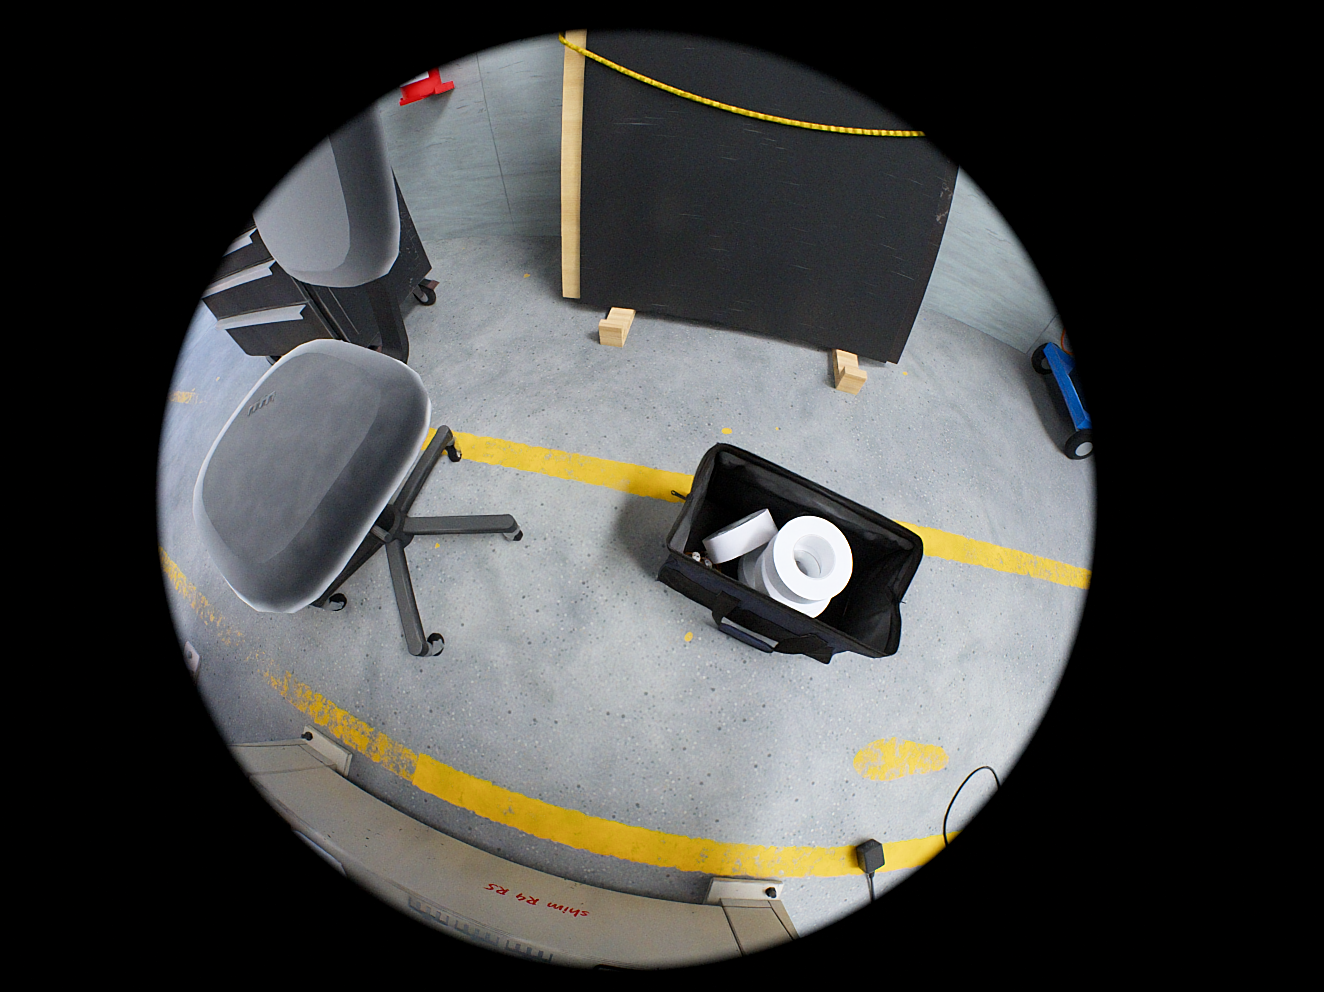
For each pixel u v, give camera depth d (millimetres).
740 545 698
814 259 904
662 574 760
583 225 988
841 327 1012
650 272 1050
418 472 816
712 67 598
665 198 891
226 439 453
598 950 309
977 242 898
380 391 464
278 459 425
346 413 451
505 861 511
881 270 860
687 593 776
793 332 1067
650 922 402
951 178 603
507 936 301
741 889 507
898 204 718
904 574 585
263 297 754
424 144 1071
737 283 1013
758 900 487
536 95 893
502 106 933
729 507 858
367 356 506
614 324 1061
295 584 361
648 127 757
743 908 458
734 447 642
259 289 723
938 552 813
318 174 248
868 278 889
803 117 640
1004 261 892
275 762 463
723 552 718
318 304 797
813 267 920
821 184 756
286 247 360
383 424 442
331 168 239
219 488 411
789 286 977
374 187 269
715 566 821
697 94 665
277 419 459
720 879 526
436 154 1119
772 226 875
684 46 565
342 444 428
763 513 715
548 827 602
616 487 917
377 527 474
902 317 928
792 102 619
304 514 387
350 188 261
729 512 876
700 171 818
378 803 539
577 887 483
